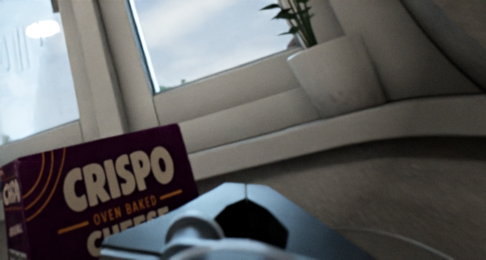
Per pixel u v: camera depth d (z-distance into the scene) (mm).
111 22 766
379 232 300
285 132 431
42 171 269
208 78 637
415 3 458
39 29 882
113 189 288
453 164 384
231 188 159
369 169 406
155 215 293
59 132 766
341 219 408
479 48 398
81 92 762
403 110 381
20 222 259
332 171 421
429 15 441
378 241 300
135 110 690
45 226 253
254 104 559
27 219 250
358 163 411
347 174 413
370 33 503
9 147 824
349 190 410
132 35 733
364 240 305
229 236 136
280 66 582
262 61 598
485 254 374
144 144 320
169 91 666
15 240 268
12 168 269
